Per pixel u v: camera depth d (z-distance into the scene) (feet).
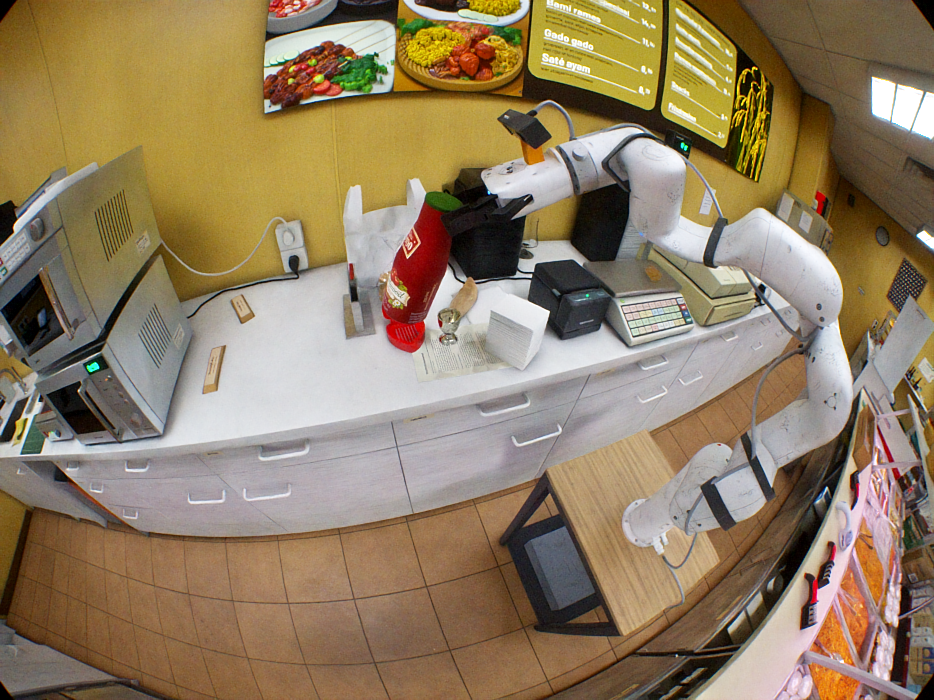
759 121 3.132
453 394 2.368
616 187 3.203
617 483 2.328
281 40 1.518
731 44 1.838
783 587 1.598
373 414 2.203
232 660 2.013
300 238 3.067
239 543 3.602
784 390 6.496
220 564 3.235
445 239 1.410
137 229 1.476
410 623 3.237
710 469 1.329
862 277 5.596
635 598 1.626
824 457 3.249
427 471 3.269
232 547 3.516
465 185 3.022
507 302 2.482
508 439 3.308
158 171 1.845
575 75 2.573
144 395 1.579
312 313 2.922
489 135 3.044
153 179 1.864
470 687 2.531
